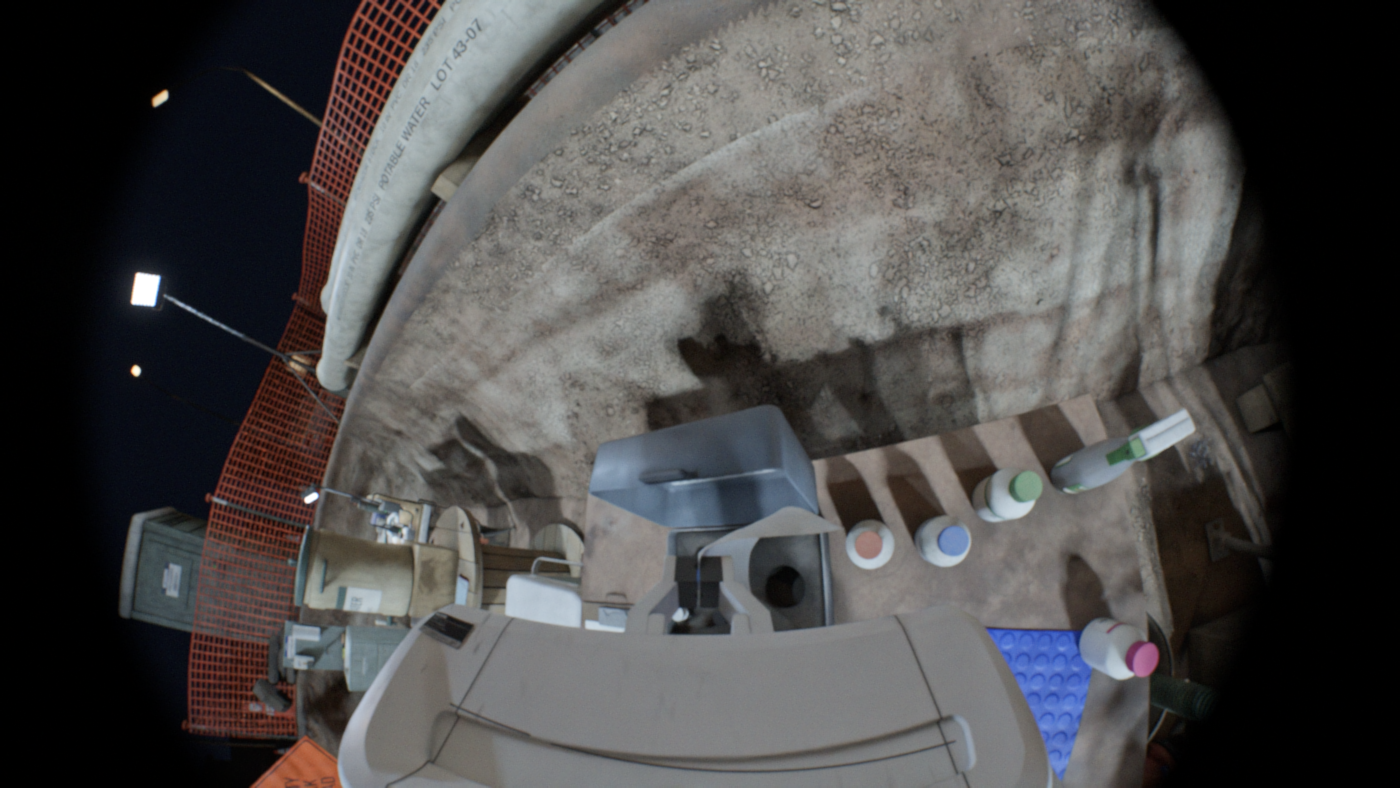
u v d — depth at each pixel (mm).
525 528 2092
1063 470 264
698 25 364
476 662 72
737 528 507
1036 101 306
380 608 867
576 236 790
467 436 2023
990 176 467
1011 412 799
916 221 622
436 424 1996
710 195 706
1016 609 266
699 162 623
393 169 744
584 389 1378
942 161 487
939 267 675
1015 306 648
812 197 654
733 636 87
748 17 353
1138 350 510
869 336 874
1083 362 617
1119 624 149
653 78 462
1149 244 361
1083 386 643
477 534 1204
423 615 966
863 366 941
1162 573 344
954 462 392
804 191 646
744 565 224
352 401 1764
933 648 69
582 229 775
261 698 1013
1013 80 300
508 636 83
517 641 82
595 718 62
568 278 934
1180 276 335
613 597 631
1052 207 453
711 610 478
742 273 905
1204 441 325
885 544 331
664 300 1045
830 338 922
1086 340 589
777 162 601
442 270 847
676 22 359
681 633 487
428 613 986
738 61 436
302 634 1350
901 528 404
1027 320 656
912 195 575
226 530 1880
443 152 775
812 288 846
